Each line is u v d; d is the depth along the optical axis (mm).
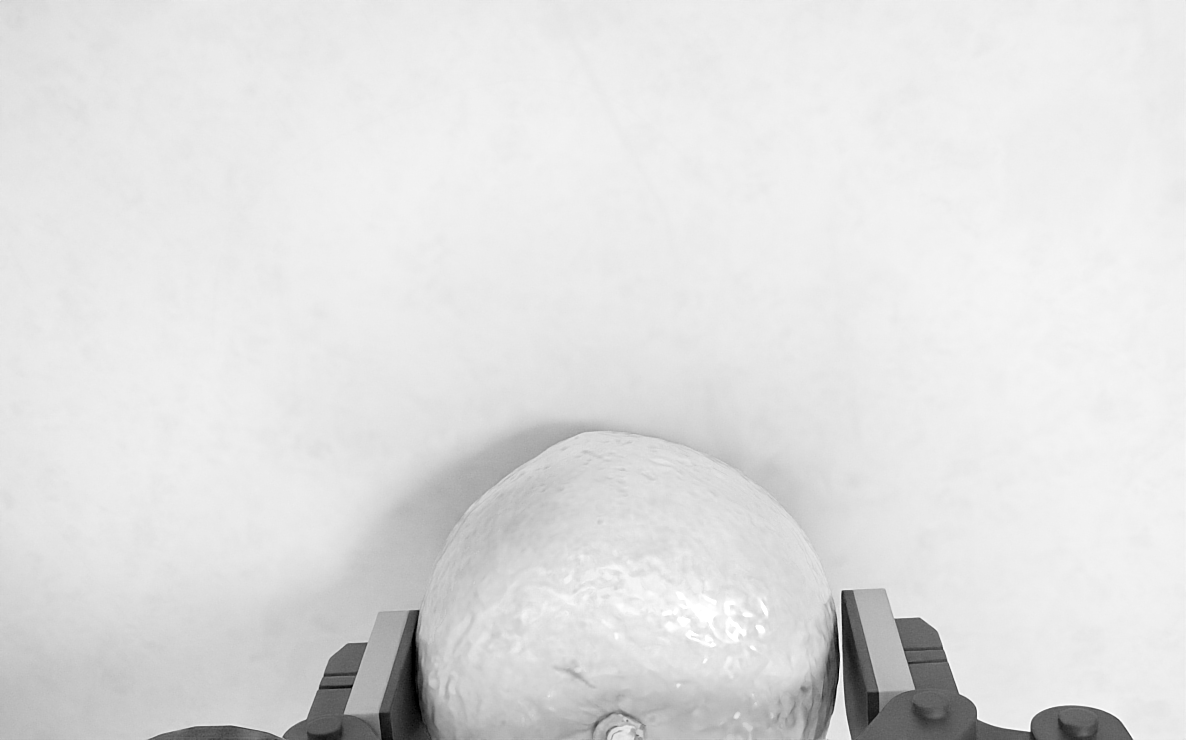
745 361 284
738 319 280
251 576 313
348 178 273
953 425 287
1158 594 300
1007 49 255
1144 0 250
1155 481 289
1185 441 285
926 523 296
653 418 290
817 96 261
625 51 259
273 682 325
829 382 284
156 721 332
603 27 258
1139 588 300
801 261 274
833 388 285
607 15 257
